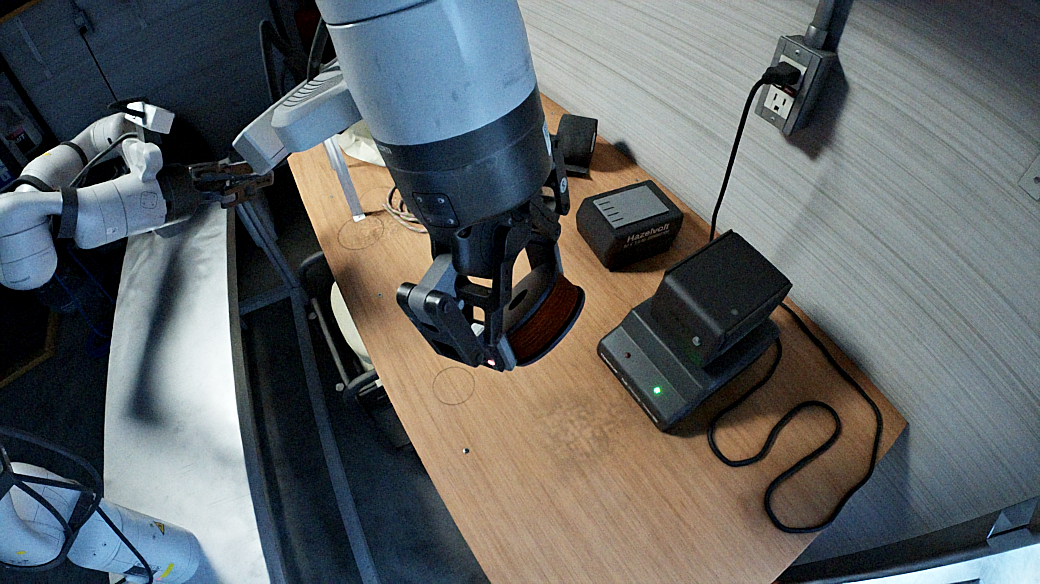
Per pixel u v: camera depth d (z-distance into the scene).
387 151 0.172
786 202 0.552
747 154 0.574
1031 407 0.318
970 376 0.386
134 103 0.398
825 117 0.443
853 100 0.401
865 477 0.447
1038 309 0.291
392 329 0.595
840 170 0.457
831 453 0.474
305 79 0.224
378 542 1.180
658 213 0.617
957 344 0.392
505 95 0.156
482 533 0.443
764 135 0.534
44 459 1.242
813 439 0.486
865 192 0.439
